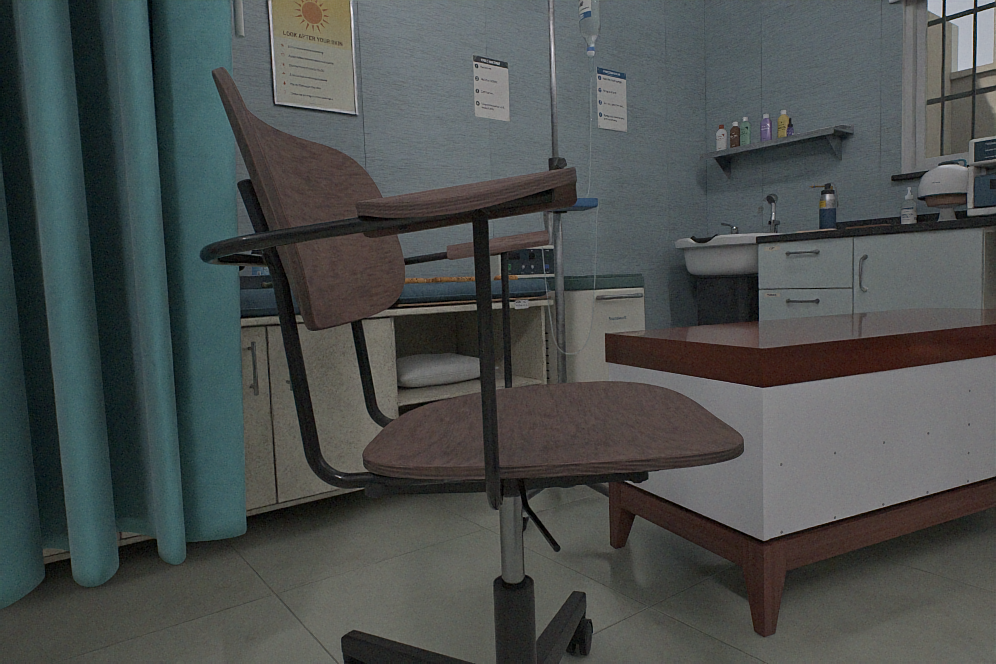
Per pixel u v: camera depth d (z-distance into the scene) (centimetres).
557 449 72.9
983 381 153.1
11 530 86.0
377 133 259.4
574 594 123.0
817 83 329.7
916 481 144.2
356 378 191.6
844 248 266.3
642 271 355.3
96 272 106.8
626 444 73.2
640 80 348.5
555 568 160.4
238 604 148.0
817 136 321.3
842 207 324.5
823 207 307.3
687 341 139.9
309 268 82.4
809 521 130.1
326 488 187.4
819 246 274.4
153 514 106.1
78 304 87.8
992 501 156.8
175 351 102.7
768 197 339.5
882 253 254.9
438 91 275.2
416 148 270.1
